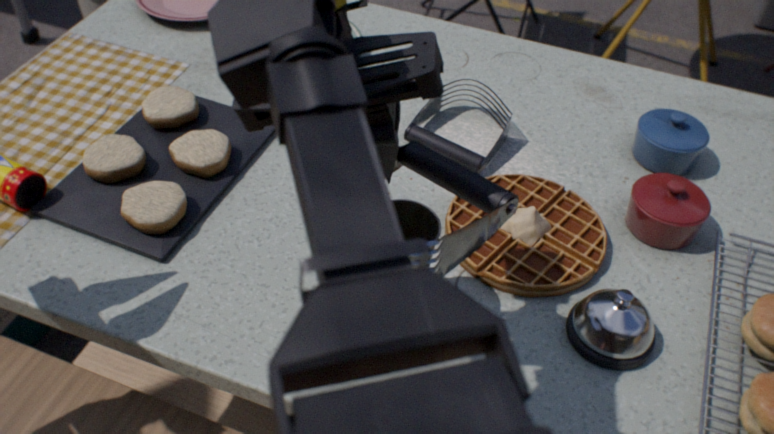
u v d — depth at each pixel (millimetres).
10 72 2329
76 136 942
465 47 1127
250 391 706
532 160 949
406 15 1186
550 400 704
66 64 1050
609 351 720
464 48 1125
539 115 1016
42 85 1013
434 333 318
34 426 768
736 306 771
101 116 972
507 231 837
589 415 695
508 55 1117
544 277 789
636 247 849
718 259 842
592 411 698
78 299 763
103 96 1002
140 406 789
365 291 325
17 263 793
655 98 1056
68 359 1609
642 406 704
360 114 386
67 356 1614
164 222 805
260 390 700
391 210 356
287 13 408
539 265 808
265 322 753
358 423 292
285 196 883
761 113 1042
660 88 1074
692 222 817
